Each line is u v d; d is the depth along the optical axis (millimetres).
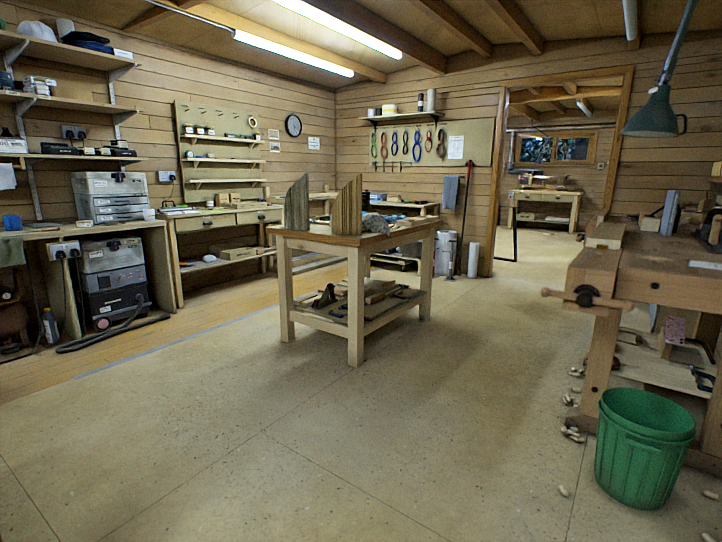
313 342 2666
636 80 3260
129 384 2125
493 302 3521
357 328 2261
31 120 2619
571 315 3215
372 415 1873
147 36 3119
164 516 1317
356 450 1637
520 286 4025
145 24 2834
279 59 3842
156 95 3248
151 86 3208
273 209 3948
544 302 3533
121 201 2823
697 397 2048
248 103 3994
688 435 1259
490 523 1301
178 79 3376
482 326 2969
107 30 2898
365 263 3301
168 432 1739
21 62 2534
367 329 2403
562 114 7615
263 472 1513
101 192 2740
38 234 2348
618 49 3287
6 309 2443
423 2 2668
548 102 6352
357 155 5035
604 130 7276
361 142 4959
